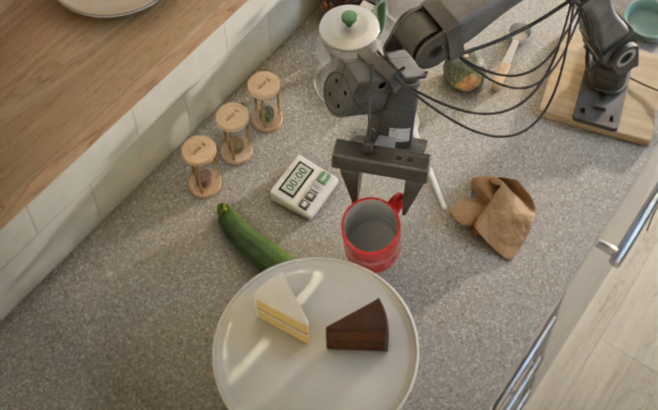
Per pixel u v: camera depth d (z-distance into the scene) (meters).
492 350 1.441
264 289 1.312
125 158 1.536
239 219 1.531
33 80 1.031
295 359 1.313
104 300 1.474
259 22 1.698
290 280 1.387
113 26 1.082
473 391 1.400
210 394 1.387
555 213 1.591
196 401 1.380
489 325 1.466
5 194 0.943
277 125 1.677
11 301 1.446
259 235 1.512
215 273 1.508
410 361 1.314
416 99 1.394
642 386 2.327
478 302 1.489
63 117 1.002
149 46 1.065
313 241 1.548
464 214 1.552
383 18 1.757
